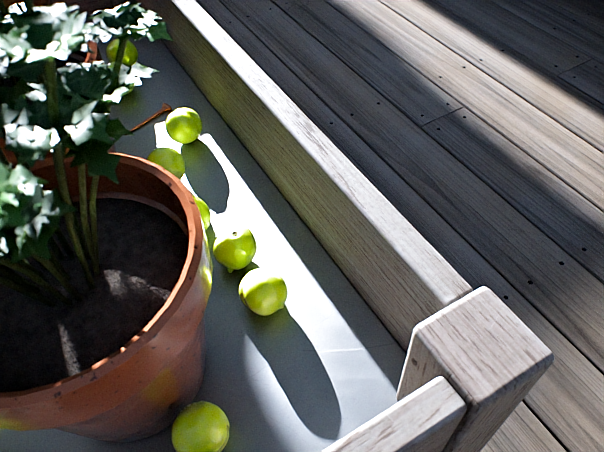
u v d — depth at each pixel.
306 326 0.321
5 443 0.284
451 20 1.562
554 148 1.182
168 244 0.244
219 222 0.380
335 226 0.322
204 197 0.397
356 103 1.323
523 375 0.209
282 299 0.312
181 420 0.257
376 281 0.301
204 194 0.399
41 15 0.123
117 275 0.230
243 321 0.326
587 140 1.195
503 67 1.394
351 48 1.487
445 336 0.221
